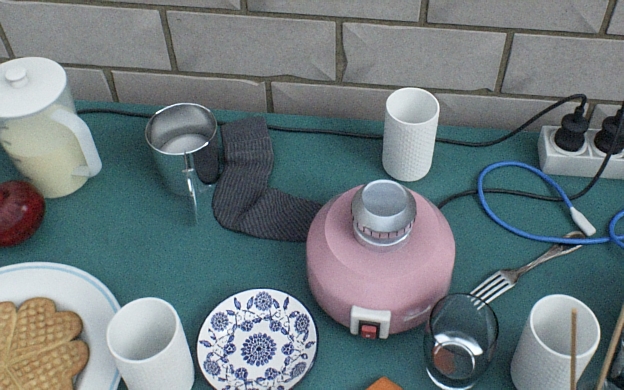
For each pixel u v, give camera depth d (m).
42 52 1.069
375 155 1.028
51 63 0.889
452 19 0.970
